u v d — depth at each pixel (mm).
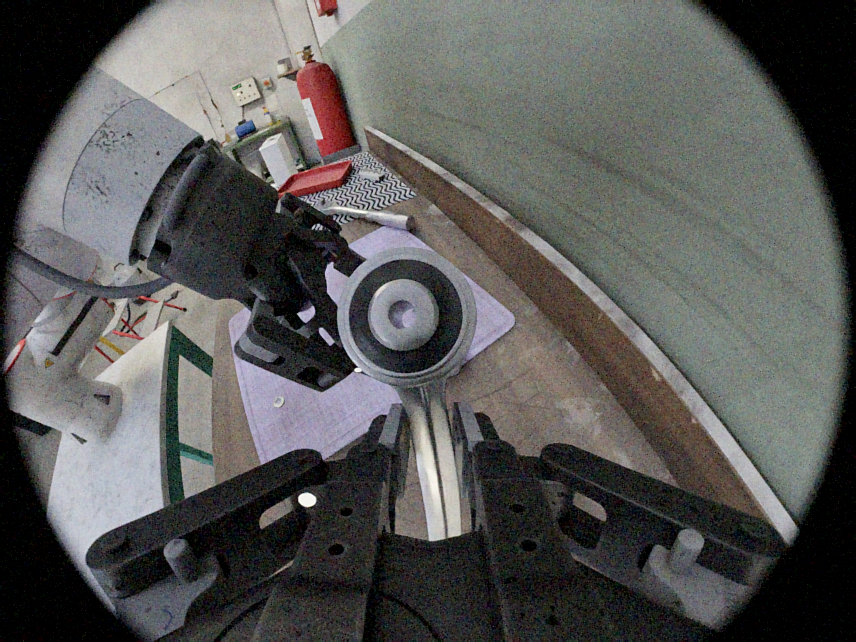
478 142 332
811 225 67
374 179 623
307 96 822
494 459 67
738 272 117
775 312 100
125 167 66
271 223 155
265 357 122
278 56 2218
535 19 149
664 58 95
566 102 181
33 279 79
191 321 1844
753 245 102
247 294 128
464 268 400
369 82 578
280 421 292
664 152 132
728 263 122
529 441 248
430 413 107
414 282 91
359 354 97
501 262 378
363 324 95
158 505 252
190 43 1649
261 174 2876
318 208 545
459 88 298
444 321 94
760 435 121
